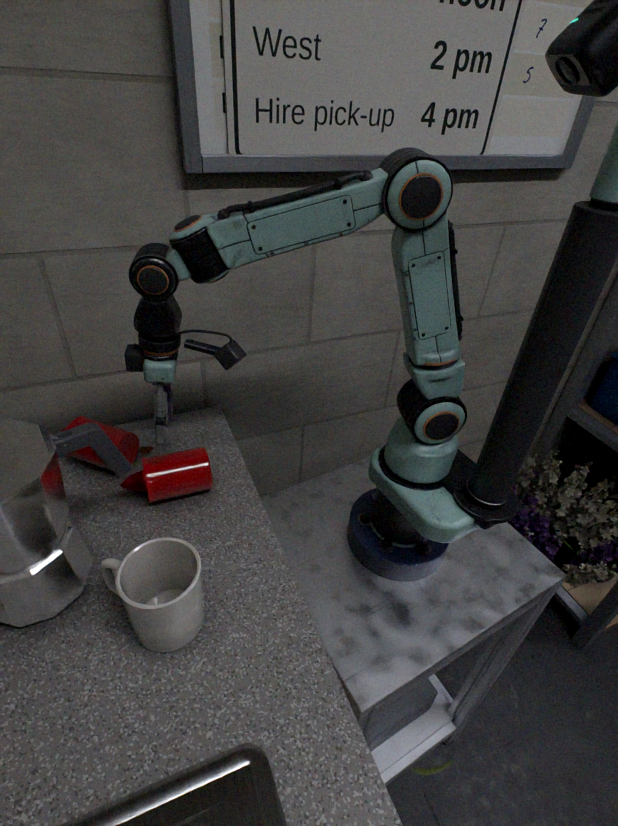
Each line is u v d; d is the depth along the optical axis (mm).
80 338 698
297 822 385
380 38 611
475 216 851
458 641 666
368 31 601
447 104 696
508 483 595
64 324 677
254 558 589
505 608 712
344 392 979
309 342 868
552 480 1290
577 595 1475
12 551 429
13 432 458
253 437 951
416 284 497
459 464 690
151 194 624
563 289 445
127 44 528
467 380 1117
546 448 1402
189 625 478
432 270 489
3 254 598
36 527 437
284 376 891
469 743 1214
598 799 1133
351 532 768
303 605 541
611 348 1285
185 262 460
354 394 994
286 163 649
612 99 821
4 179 554
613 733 1251
